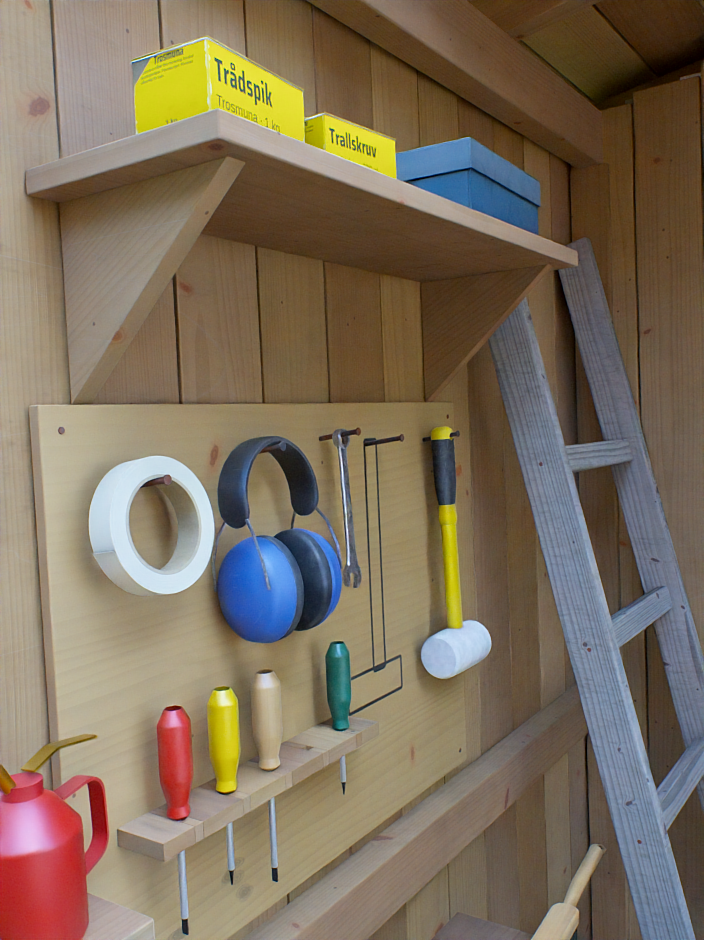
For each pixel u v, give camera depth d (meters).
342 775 0.939
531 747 1.368
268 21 0.917
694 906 1.615
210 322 0.842
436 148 0.881
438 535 1.188
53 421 0.677
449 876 1.241
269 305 0.916
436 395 1.189
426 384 1.180
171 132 0.582
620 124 1.589
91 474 0.707
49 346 0.692
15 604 0.666
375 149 0.768
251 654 0.868
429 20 1.070
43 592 0.677
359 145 0.750
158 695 0.765
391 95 1.121
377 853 1.033
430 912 1.194
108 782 0.719
